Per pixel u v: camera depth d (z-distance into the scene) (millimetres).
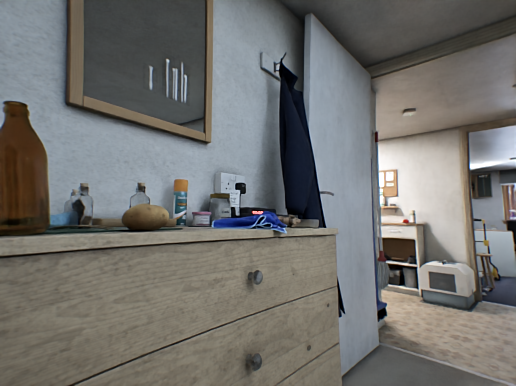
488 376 1955
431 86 2840
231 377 719
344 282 1903
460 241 3893
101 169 956
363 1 1782
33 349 448
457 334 2612
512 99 3196
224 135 1365
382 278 2612
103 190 957
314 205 1418
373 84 2770
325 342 1056
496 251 5826
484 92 3008
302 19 1913
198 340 652
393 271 4033
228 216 1202
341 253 1900
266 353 818
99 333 508
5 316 427
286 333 890
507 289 4622
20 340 438
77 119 918
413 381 1815
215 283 694
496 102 3255
